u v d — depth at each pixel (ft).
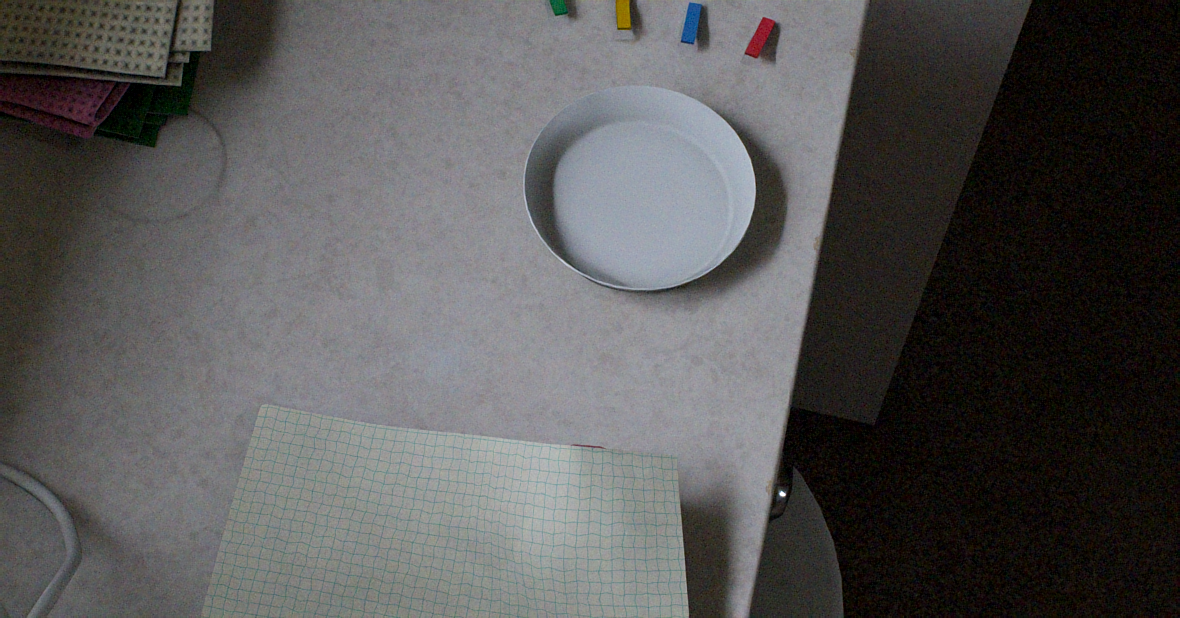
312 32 3.487
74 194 3.338
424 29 3.498
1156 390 5.986
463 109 3.432
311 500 3.119
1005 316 6.073
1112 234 6.205
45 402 3.179
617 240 3.325
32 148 3.372
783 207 3.373
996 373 5.992
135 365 3.211
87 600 3.045
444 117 3.424
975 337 6.040
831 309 5.378
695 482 3.160
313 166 3.375
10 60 3.256
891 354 5.519
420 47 3.482
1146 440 5.917
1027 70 6.447
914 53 4.348
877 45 4.352
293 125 3.408
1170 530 5.800
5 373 3.198
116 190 3.344
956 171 4.697
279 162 3.377
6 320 3.237
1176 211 6.247
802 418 5.910
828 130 3.439
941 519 5.791
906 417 5.922
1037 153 6.318
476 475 3.080
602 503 2.972
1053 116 6.378
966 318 6.066
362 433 3.168
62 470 3.132
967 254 6.158
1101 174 6.294
